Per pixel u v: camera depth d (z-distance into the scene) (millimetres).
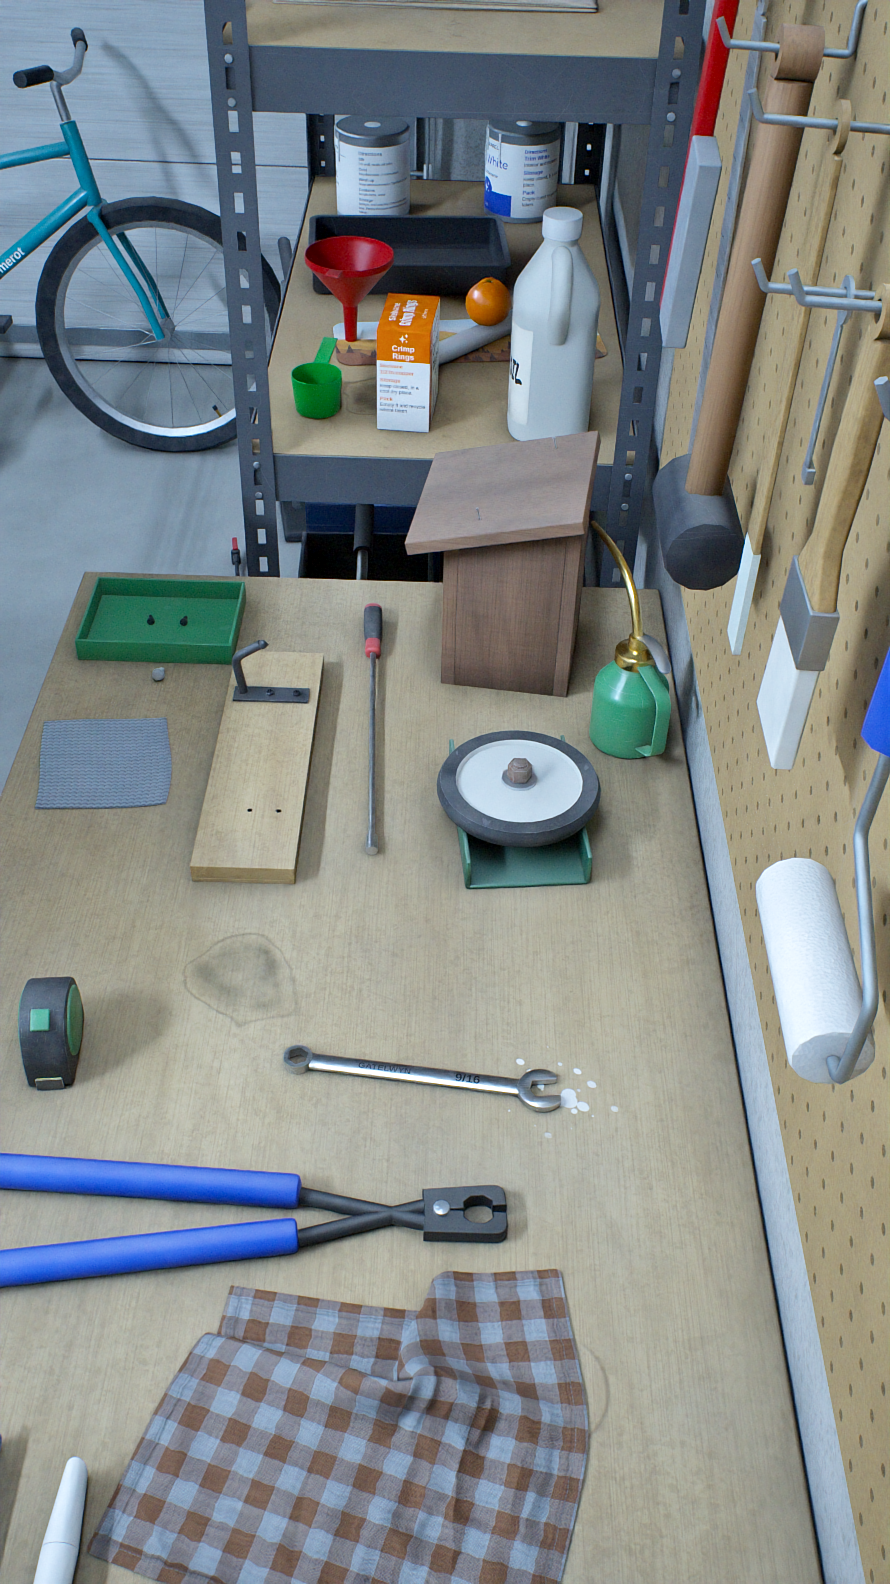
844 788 784
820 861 828
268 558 1749
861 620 762
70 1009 1109
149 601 1617
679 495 982
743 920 1033
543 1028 1181
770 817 958
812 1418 914
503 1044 1167
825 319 859
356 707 1489
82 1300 994
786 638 729
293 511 3497
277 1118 1109
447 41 1418
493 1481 909
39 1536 880
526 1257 1026
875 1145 711
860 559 767
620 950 1247
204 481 3636
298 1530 885
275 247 3899
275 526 1720
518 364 1645
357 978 1216
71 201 3395
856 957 752
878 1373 698
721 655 1147
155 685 1508
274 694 1466
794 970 636
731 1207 1061
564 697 1511
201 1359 960
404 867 1316
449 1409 920
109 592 1622
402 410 1698
